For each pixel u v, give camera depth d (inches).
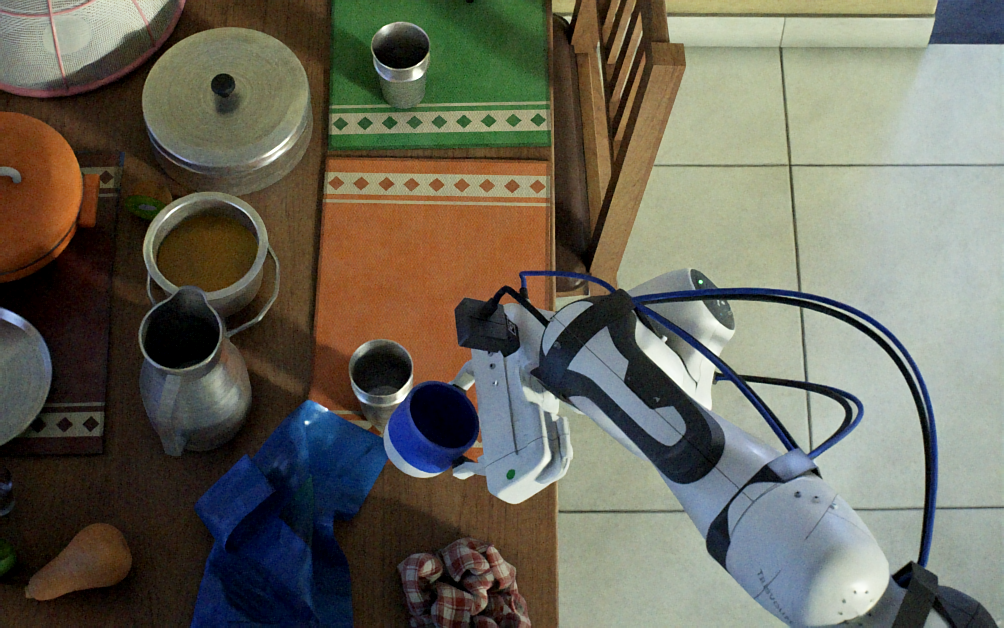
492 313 79.03
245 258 97.60
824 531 66.59
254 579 91.40
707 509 69.80
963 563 123.50
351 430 95.33
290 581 89.84
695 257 134.64
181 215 97.99
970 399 129.23
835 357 130.83
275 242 100.79
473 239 100.78
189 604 91.11
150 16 104.88
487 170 102.82
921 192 137.17
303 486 91.94
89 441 95.03
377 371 95.49
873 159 138.52
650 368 73.16
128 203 100.49
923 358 130.76
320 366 97.20
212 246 97.93
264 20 107.68
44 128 99.40
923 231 135.61
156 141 100.65
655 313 75.29
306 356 97.58
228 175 100.43
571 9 140.39
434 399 85.87
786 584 66.27
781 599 66.52
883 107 140.68
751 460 69.87
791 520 67.29
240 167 100.03
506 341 79.07
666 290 79.34
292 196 102.15
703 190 137.28
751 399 71.74
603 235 111.16
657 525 124.93
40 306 98.70
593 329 75.22
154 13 105.06
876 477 126.50
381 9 107.92
